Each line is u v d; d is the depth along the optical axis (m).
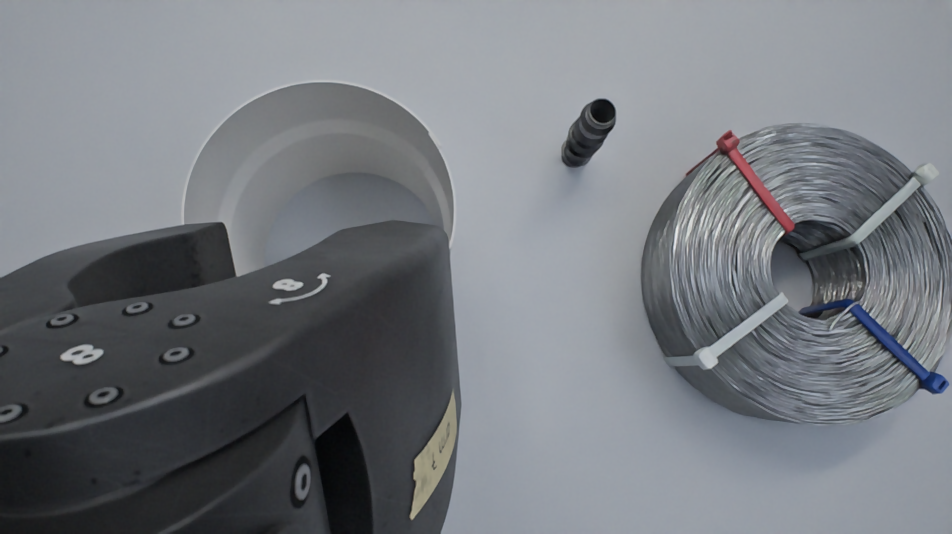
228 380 0.101
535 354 0.329
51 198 0.326
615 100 0.352
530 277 0.335
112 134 0.333
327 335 0.118
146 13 0.344
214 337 0.110
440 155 0.240
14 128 0.330
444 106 0.346
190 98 0.338
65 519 0.091
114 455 0.093
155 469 0.097
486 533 0.315
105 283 0.151
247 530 0.099
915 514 0.329
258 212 0.305
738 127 0.354
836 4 0.369
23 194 0.326
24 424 0.090
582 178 0.345
